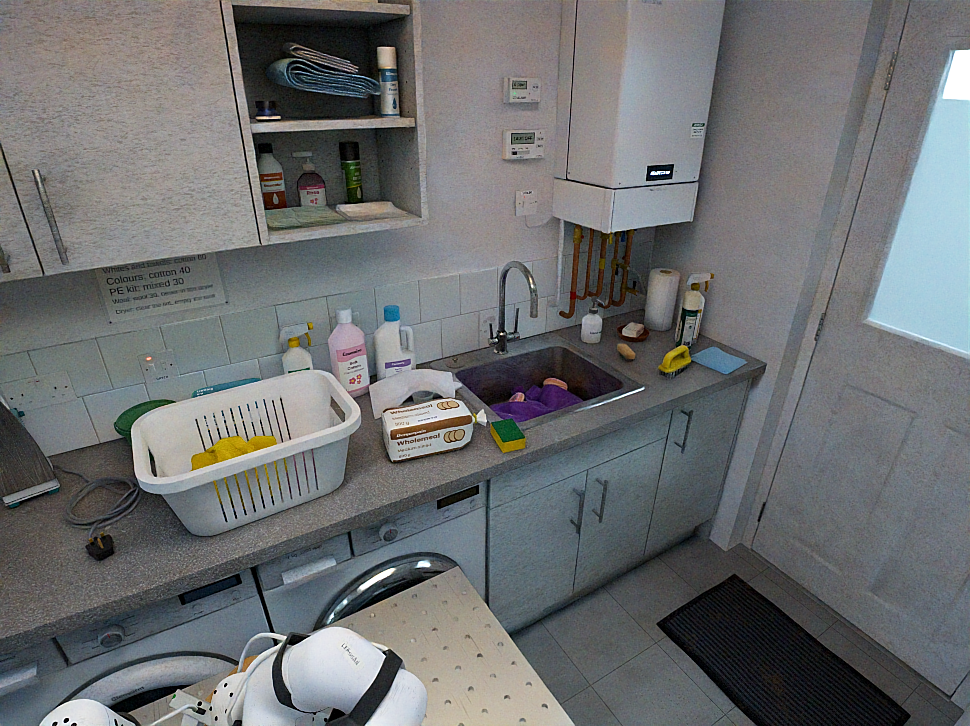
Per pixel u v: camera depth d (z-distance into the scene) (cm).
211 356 147.6
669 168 168.3
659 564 218.9
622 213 166.0
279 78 112.5
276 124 106.9
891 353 160.1
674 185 172.7
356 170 139.1
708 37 155.6
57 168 90.4
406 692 58.2
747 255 185.1
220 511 109.0
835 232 166.5
